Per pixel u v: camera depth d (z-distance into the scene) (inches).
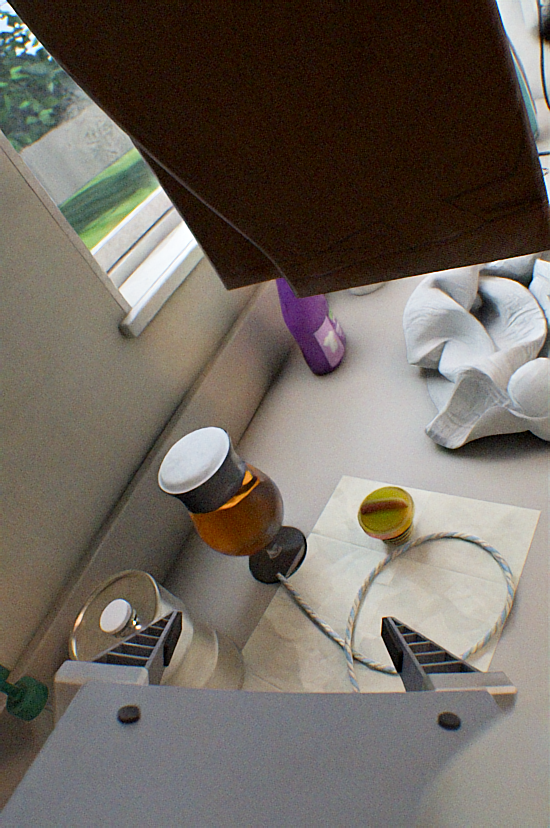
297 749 4.55
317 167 11.96
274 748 4.56
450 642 14.94
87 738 4.52
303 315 25.60
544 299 20.64
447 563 16.89
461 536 17.15
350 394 25.61
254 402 28.19
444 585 16.38
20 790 3.77
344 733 4.81
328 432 24.42
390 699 5.41
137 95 12.19
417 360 22.91
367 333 28.60
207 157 12.88
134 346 22.71
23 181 18.42
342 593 18.00
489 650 14.21
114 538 20.42
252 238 14.38
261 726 4.89
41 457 18.83
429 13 8.63
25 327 18.48
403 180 11.36
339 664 16.11
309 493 22.24
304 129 11.35
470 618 15.17
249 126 11.79
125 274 26.50
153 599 15.11
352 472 21.93
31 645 17.59
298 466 23.75
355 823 3.65
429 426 20.48
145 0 10.29
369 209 12.28
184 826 3.57
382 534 17.23
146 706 5.12
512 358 19.46
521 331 21.58
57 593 18.97
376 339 27.81
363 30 9.28
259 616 18.91
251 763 4.33
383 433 22.67
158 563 22.21
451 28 8.69
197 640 15.72
